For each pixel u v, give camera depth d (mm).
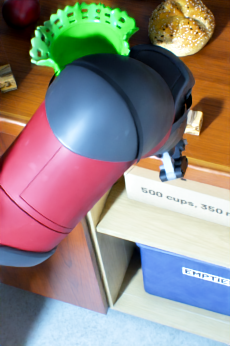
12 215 585
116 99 556
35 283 1747
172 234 1402
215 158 1011
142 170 1334
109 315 1878
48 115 576
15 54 1134
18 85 1103
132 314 1763
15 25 1127
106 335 1852
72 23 1060
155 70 675
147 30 1137
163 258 1575
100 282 1626
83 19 1061
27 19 1121
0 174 596
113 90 557
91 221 1392
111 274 1658
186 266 1571
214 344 1818
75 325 1872
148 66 627
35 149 582
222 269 1508
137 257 1824
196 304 1729
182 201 1378
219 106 1054
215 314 1734
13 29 1160
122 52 1015
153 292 1752
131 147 575
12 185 586
